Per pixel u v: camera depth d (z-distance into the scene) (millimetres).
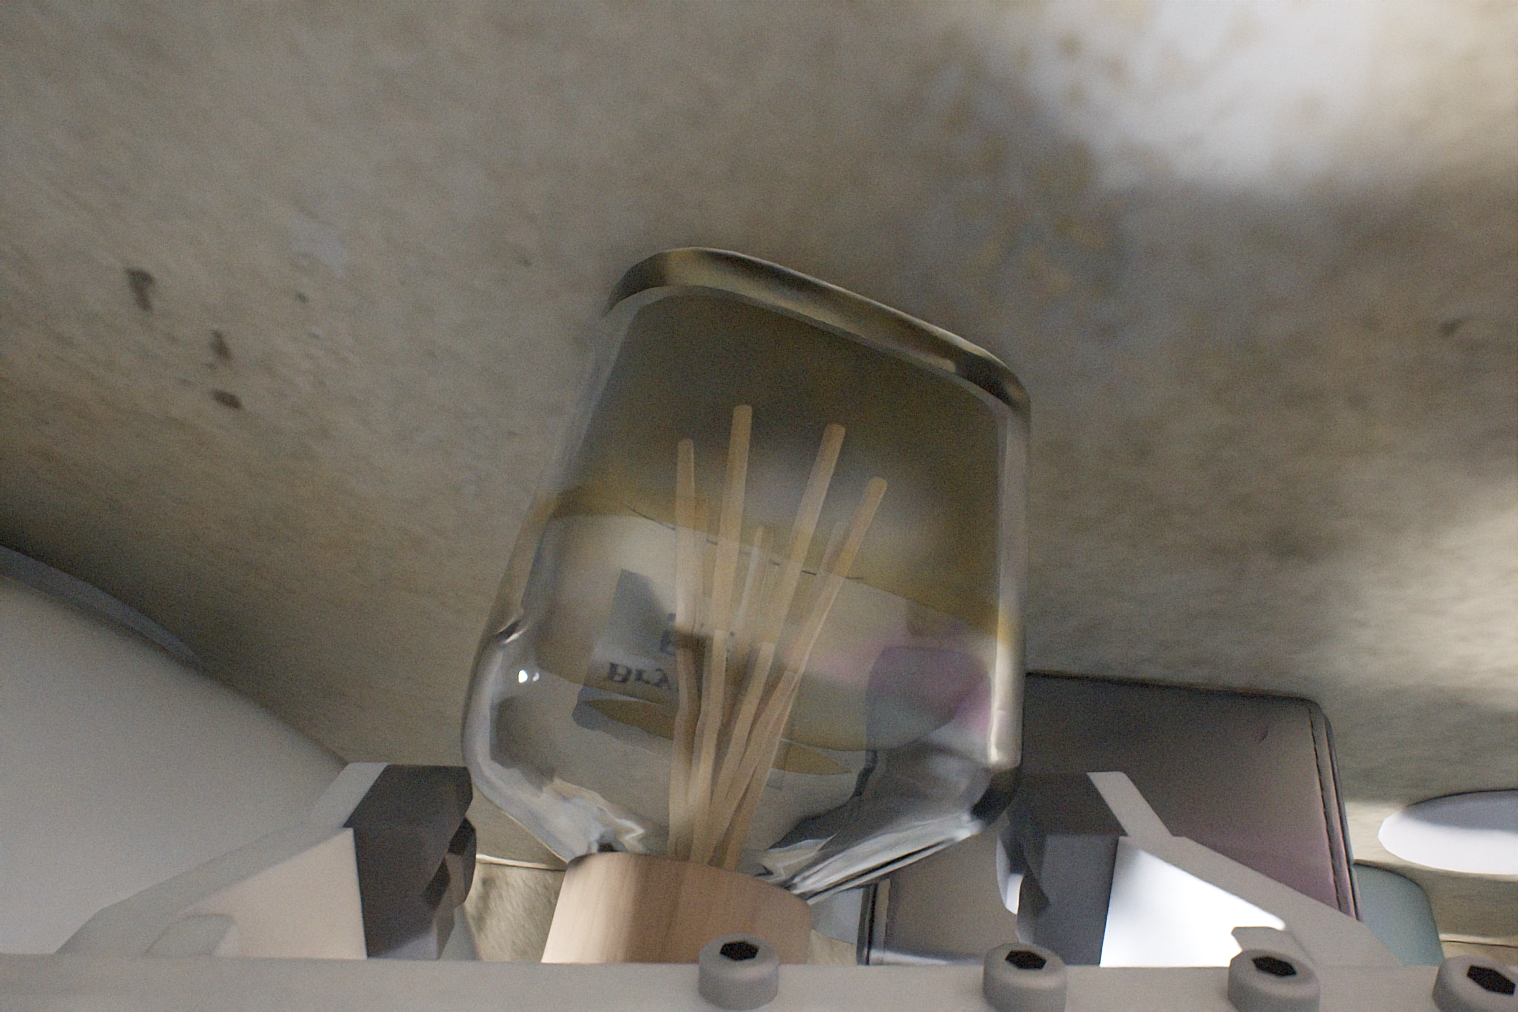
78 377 186
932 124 112
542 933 449
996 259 127
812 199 124
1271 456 148
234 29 117
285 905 98
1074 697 209
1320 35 96
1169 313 128
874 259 130
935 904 188
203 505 221
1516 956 319
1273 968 69
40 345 180
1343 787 242
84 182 143
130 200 144
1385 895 275
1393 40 96
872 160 118
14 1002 67
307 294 155
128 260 156
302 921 101
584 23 109
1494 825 233
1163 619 191
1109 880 108
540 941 447
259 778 196
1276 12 95
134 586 268
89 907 151
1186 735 202
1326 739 198
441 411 175
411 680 290
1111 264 124
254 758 199
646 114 118
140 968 71
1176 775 197
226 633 285
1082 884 109
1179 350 134
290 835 103
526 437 177
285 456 197
